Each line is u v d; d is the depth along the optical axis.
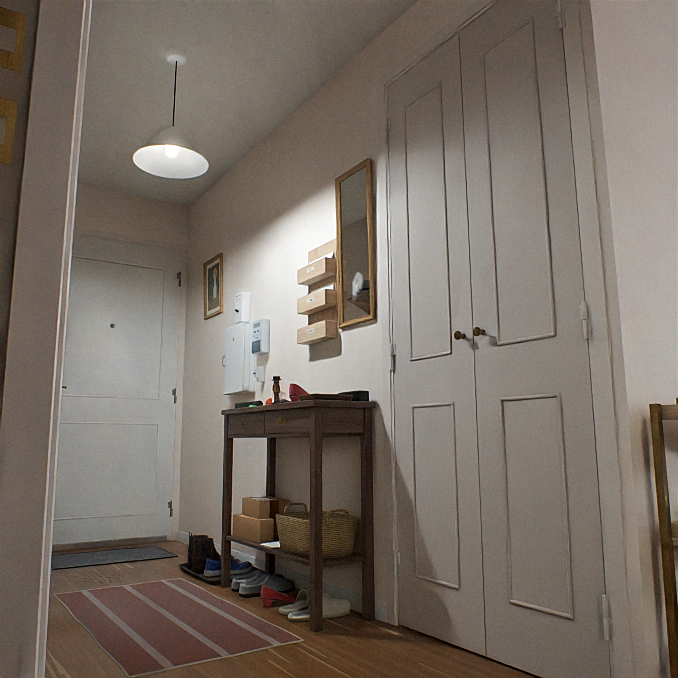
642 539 1.549
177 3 2.519
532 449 1.839
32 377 0.505
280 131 3.495
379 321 2.541
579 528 1.681
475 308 2.090
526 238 1.930
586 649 1.628
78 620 2.334
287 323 3.215
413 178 2.437
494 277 2.023
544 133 1.905
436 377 2.222
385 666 1.862
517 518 1.862
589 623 1.628
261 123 3.496
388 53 2.659
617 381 1.626
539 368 1.844
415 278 2.372
